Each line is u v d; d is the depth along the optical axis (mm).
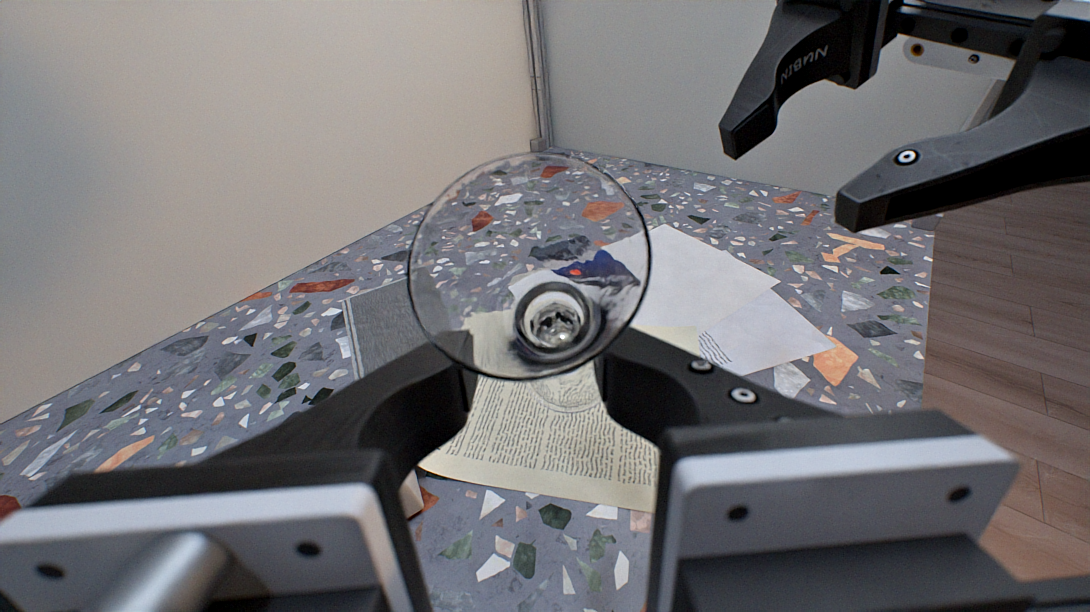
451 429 100
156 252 478
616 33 730
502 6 746
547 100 898
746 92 168
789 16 171
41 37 362
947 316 1452
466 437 369
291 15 500
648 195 726
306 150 568
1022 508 954
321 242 632
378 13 580
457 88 731
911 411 55
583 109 865
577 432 364
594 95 830
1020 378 1229
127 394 446
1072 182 117
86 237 428
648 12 678
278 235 578
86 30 380
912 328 429
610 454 345
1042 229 1818
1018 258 1673
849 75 176
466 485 334
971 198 125
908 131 563
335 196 624
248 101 496
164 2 413
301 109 545
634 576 275
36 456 391
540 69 845
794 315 457
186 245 498
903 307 455
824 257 539
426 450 96
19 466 384
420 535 307
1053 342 1324
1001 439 1087
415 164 718
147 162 445
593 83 816
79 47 380
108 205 433
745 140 171
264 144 526
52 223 406
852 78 176
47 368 440
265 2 476
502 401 397
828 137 624
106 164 421
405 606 54
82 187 413
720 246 580
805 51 167
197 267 515
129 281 468
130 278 468
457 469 343
